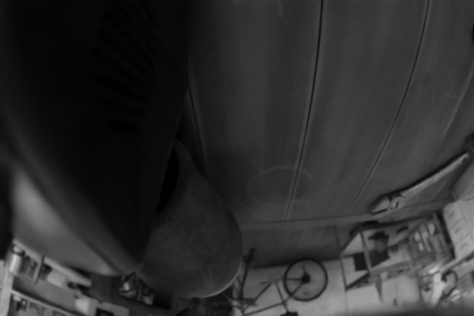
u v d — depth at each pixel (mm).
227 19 141
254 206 313
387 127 207
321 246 2709
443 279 2009
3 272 901
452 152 230
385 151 233
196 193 168
